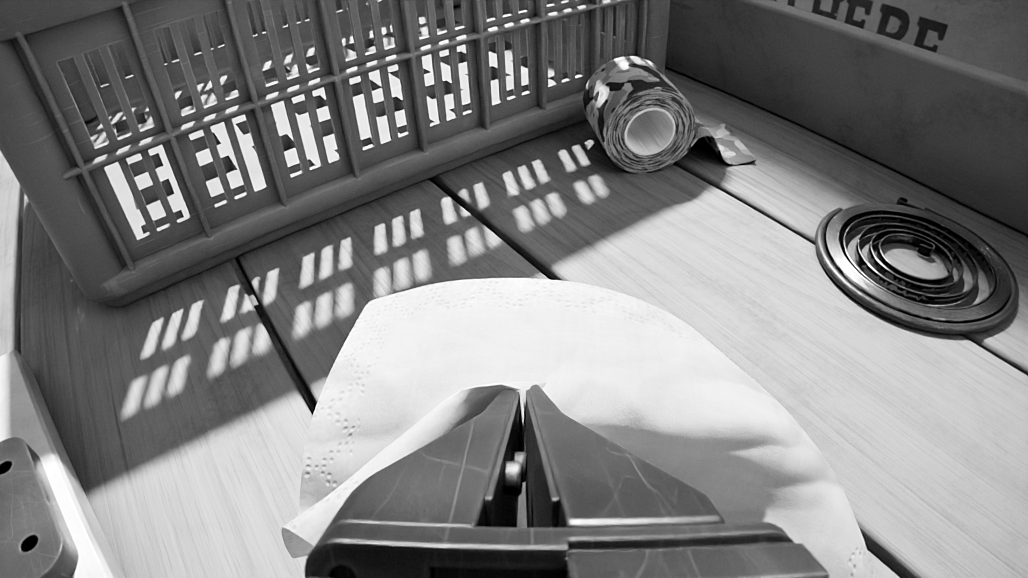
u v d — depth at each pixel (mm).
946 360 240
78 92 448
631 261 304
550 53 492
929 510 191
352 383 197
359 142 331
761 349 254
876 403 227
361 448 183
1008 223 306
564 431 112
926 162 335
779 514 178
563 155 386
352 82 472
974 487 195
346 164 334
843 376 239
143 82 249
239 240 312
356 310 289
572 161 380
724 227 321
